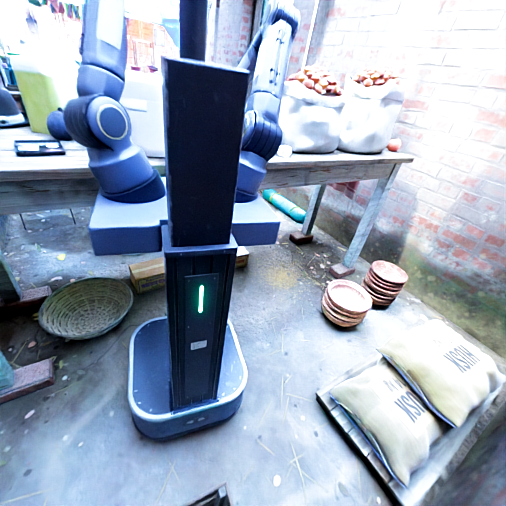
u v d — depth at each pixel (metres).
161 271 1.737
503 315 1.676
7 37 8.143
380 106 1.358
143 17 4.021
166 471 1.008
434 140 1.801
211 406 0.993
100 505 0.908
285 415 1.238
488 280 1.707
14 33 8.173
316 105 1.190
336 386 1.210
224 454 1.079
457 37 1.591
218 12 3.654
